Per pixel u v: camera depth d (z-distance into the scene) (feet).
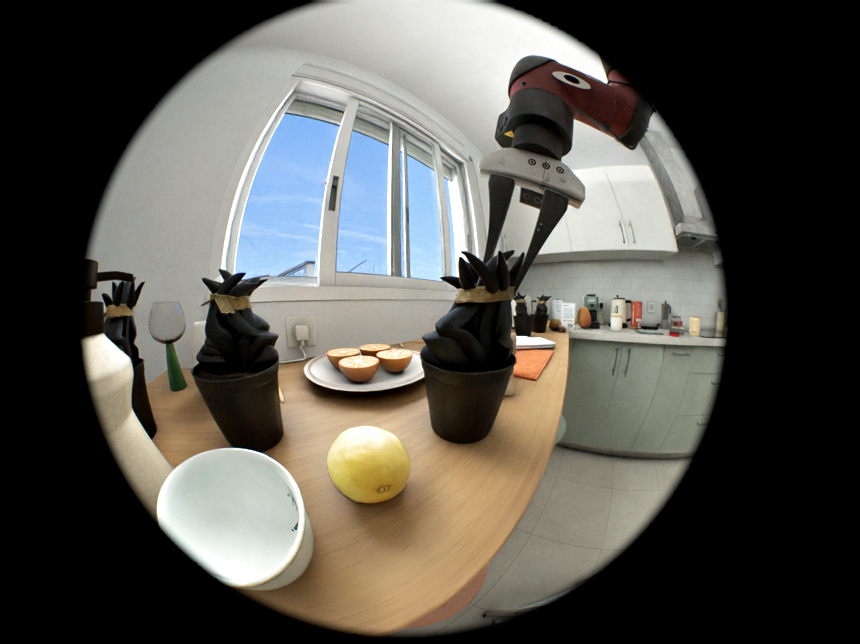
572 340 2.627
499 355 0.493
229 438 0.307
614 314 2.013
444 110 2.702
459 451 0.466
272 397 0.445
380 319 2.049
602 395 1.938
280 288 1.349
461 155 3.226
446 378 0.480
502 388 0.471
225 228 0.948
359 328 1.885
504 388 0.478
